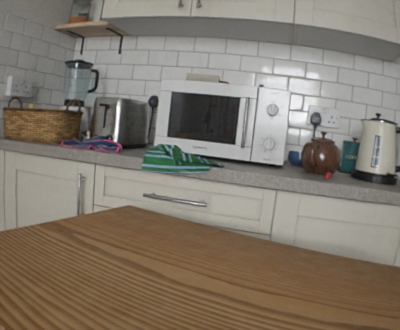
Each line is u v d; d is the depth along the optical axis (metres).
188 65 1.645
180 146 1.249
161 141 1.263
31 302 0.395
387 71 1.436
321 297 0.515
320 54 1.504
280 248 0.749
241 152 1.204
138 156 1.108
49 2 1.447
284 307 0.479
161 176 1.116
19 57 1.345
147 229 0.788
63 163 1.194
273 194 1.044
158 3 1.315
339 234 1.018
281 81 1.558
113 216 0.856
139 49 1.691
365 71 1.465
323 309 0.474
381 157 1.089
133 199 1.154
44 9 1.427
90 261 0.568
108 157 1.107
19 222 1.282
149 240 0.717
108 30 1.595
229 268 0.615
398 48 1.183
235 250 0.713
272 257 0.689
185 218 1.112
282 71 1.552
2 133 1.334
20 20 1.275
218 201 1.091
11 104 1.362
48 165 1.210
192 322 0.421
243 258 0.671
